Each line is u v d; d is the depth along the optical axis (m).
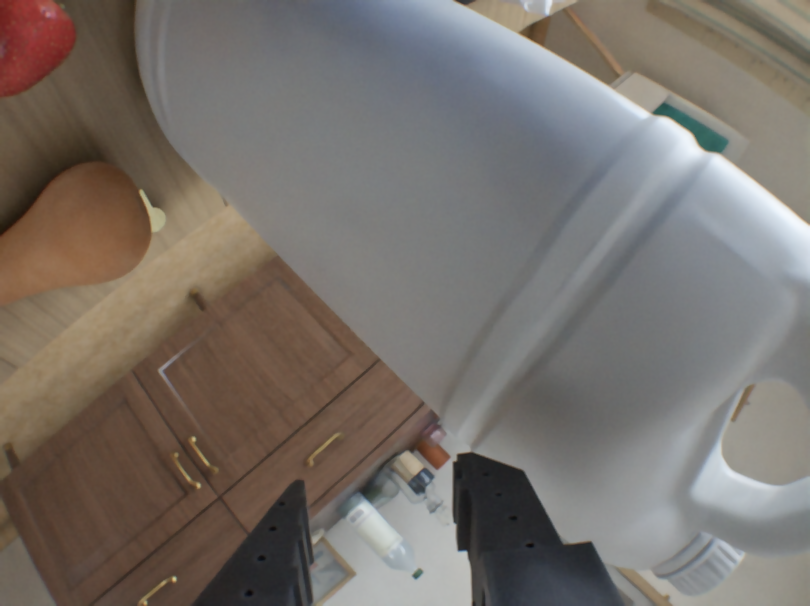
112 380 1.494
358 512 1.296
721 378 0.090
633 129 0.102
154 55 0.188
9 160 0.203
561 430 0.117
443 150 0.117
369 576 1.473
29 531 1.087
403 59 0.121
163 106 0.207
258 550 0.084
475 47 0.116
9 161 0.204
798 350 0.088
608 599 0.055
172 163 0.290
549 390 0.115
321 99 0.135
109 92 0.225
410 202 0.126
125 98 0.235
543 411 0.119
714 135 1.403
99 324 1.295
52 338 0.301
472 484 0.106
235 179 0.189
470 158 0.114
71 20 0.167
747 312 0.086
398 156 0.124
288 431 1.259
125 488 1.169
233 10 0.150
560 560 0.063
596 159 0.101
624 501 0.124
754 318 0.085
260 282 1.472
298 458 1.226
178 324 1.583
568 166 0.103
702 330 0.090
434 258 0.127
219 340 1.381
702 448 0.127
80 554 1.074
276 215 0.177
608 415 0.106
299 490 0.108
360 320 0.174
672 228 0.093
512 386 0.126
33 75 0.160
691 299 0.091
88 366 1.362
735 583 1.410
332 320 1.414
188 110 0.190
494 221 0.113
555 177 0.104
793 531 0.115
